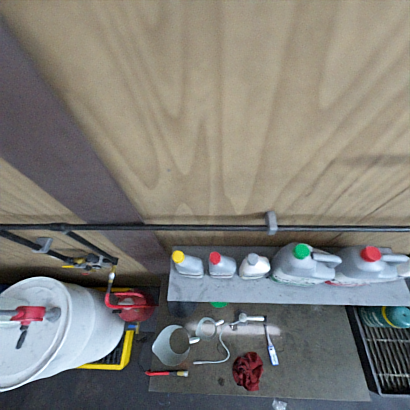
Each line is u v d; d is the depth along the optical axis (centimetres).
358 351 127.4
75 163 42.7
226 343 122.6
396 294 83.2
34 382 188.1
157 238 90.3
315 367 115.3
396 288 84.3
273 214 64.4
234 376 113.6
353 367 114.6
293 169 47.3
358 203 60.0
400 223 71.1
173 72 29.4
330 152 42.3
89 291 161.7
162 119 36.3
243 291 86.2
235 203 61.7
